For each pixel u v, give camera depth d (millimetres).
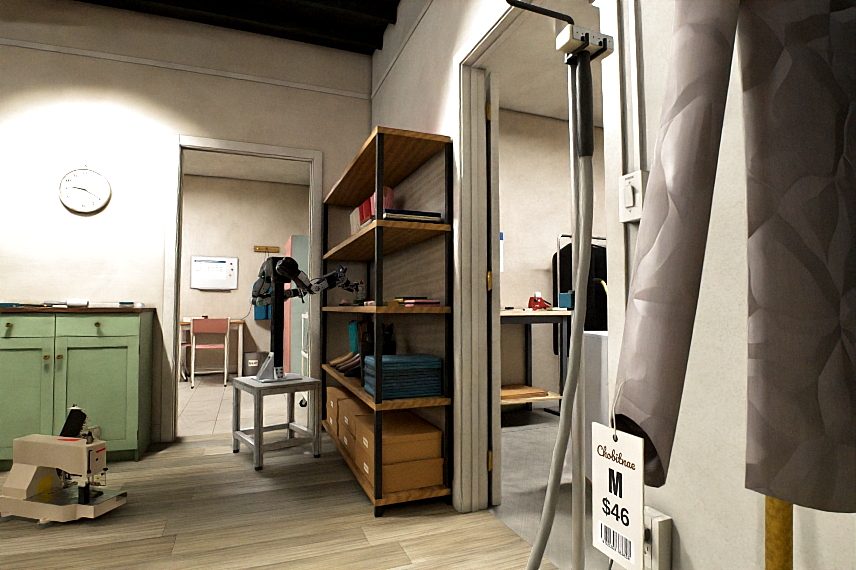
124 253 3087
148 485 2353
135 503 2131
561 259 4166
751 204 311
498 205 2203
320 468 2648
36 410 2529
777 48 314
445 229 2206
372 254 3204
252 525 1937
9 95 2873
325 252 3539
